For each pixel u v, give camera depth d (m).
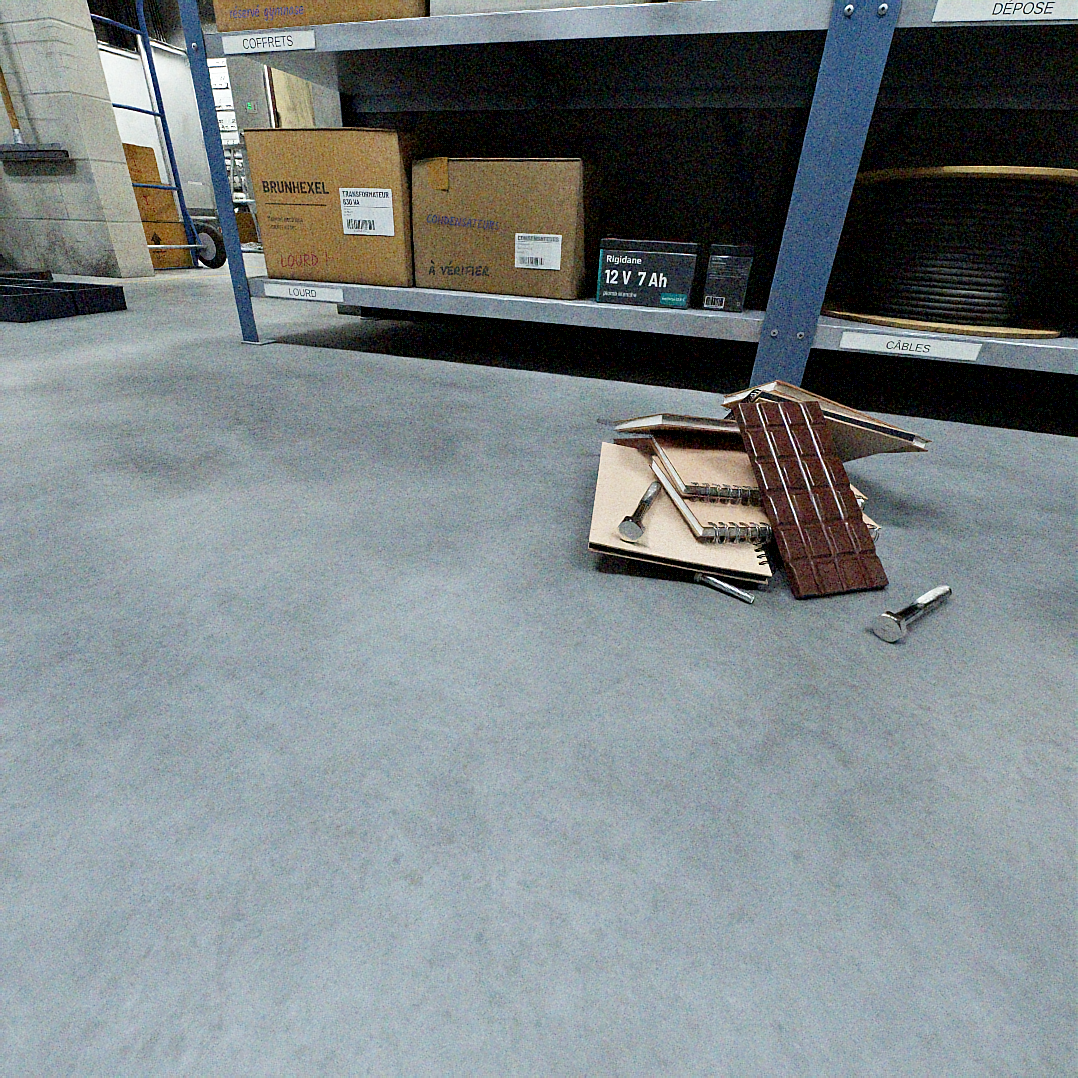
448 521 0.459
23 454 0.547
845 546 0.395
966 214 0.743
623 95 1.079
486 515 0.471
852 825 0.231
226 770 0.242
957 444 0.708
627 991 0.177
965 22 0.600
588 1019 0.170
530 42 0.835
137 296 1.682
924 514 0.512
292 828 0.220
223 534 0.424
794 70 0.899
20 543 0.399
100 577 0.366
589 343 1.251
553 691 0.293
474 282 0.953
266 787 0.236
